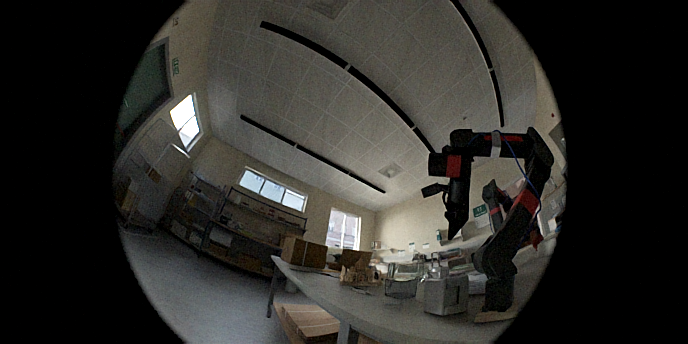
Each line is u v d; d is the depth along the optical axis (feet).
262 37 3.650
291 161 11.473
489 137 0.598
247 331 1.313
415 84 5.052
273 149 10.416
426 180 11.117
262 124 8.311
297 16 3.015
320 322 2.142
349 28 3.503
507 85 2.436
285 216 11.391
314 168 11.955
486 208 6.448
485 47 1.787
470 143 0.699
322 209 14.044
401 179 11.530
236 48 3.804
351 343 0.607
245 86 5.864
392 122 7.154
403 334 0.319
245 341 0.907
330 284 1.667
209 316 0.995
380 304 0.855
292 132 8.764
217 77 4.974
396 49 3.929
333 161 10.777
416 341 0.239
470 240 6.683
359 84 5.692
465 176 0.695
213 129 8.821
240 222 8.708
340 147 9.438
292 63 4.982
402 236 13.046
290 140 9.254
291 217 11.690
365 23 3.220
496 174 6.356
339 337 0.690
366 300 0.995
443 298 0.466
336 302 0.900
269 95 6.483
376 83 5.500
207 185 7.864
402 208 14.893
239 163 10.637
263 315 2.491
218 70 4.605
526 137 0.307
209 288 2.275
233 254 7.156
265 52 4.353
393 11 2.498
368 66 4.873
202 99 5.602
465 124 5.803
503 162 5.847
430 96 5.302
